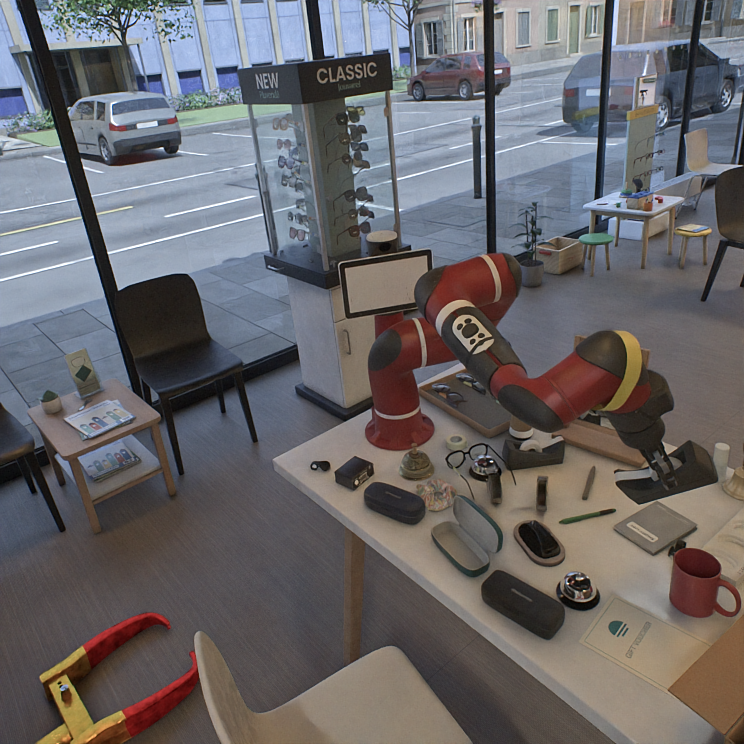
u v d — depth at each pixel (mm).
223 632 2248
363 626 2209
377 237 1643
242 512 2831
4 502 3091
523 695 1925
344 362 3357
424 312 1284
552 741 1797
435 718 1415
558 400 977
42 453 3323
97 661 2180
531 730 1829
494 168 4943
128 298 3211
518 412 1016
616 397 992
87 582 2542
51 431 2812
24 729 2012
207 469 3162
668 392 1025
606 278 4995
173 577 2516
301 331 3559
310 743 1391
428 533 1506
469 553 1431
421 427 1879
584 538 1444
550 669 1159
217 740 1897
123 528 2820
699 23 6246
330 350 3376
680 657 1158
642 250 5053
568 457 1720
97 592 2487
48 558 2695
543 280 5099
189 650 2195
